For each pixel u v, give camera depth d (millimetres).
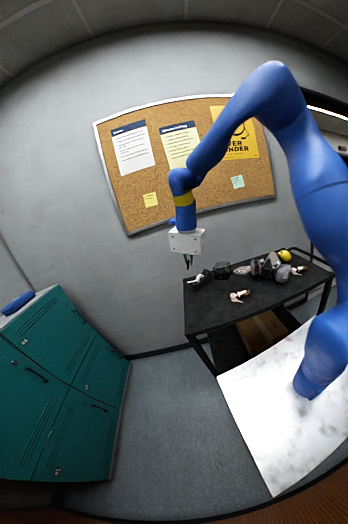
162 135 567
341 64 437
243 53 399
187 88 476
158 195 704
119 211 674
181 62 385
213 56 393
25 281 597
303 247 1118
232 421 627
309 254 832
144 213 723
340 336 136
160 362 1143
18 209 441
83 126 419
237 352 931
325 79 516
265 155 735
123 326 1005
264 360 404
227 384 356
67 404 373
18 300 396
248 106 141
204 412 706
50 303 546
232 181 768
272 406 268
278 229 988
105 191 618
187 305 653
